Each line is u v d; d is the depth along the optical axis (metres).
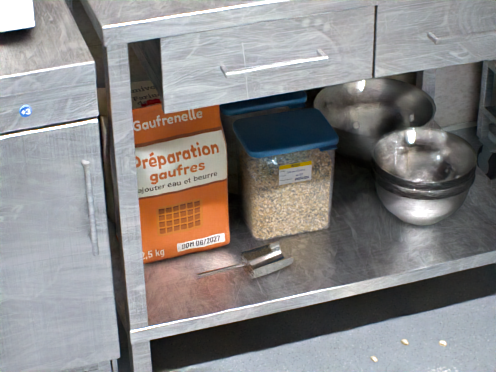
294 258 2.656
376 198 2.856
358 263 2.636
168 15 2.082
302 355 2.680
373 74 2.301
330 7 2.174
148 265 2.641
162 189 2.551
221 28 2.139
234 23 2.128
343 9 2.185
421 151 2.830
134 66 2.894
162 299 2.537
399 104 3.071
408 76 3.171
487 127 3.218
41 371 2.364
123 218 2.301
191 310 2.504
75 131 2.113
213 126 2.564
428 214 2.674
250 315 2.528
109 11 2.102
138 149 2.508
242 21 2.131
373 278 2.589
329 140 2.611
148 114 2.517
